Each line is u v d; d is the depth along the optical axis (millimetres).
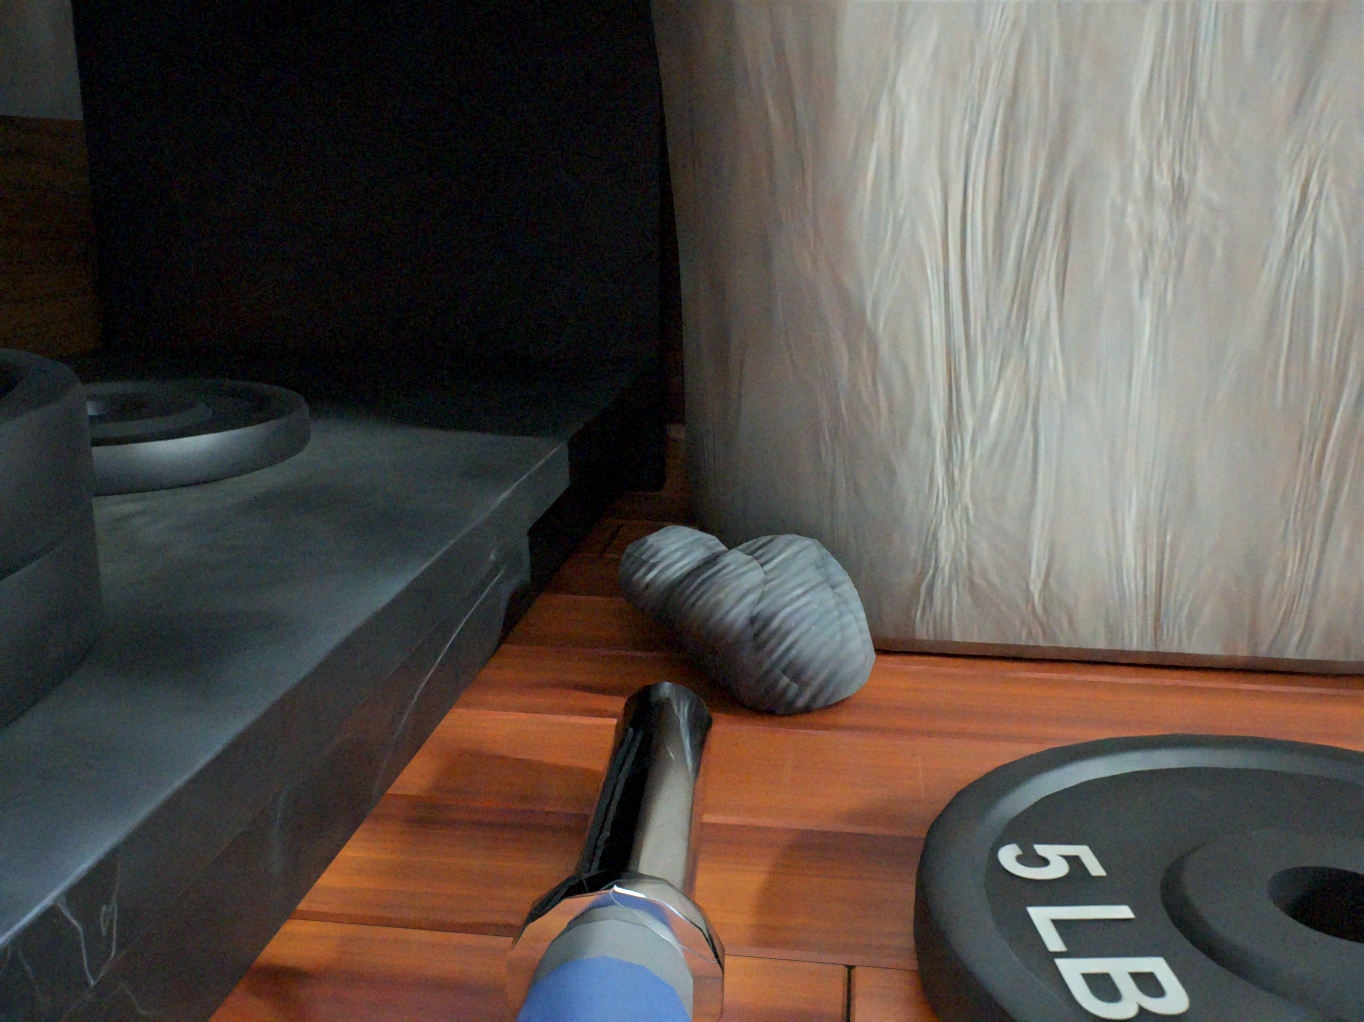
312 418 505
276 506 373
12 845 186
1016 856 287
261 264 680
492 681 426
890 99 387
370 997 264
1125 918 263
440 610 331
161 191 678
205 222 679
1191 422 408
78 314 699
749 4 392
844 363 420
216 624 277
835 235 405
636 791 281
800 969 273
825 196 402
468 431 481
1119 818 304
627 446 676
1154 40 372
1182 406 406
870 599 440
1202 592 422
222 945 260
